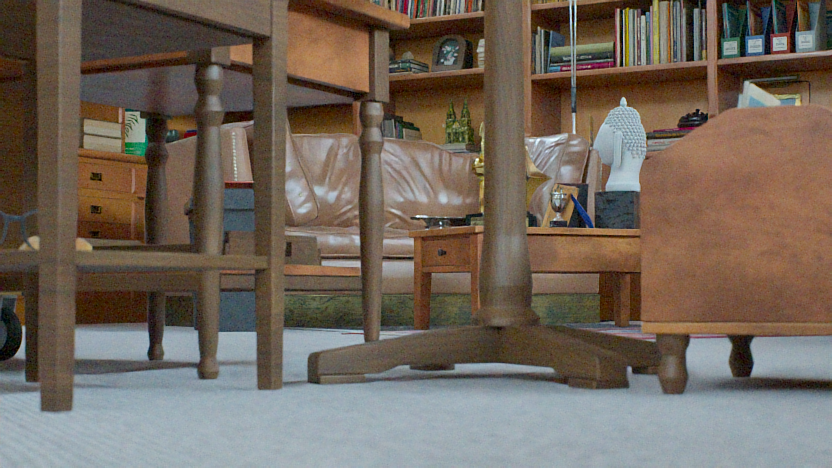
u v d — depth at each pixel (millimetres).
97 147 6527
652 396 1673
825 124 1622
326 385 1903
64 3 1480
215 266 1714
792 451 1080
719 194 1668
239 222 4805
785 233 1636
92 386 1900
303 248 2356
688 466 987
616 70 6790
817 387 1825
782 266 1636
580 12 7069
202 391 1791
